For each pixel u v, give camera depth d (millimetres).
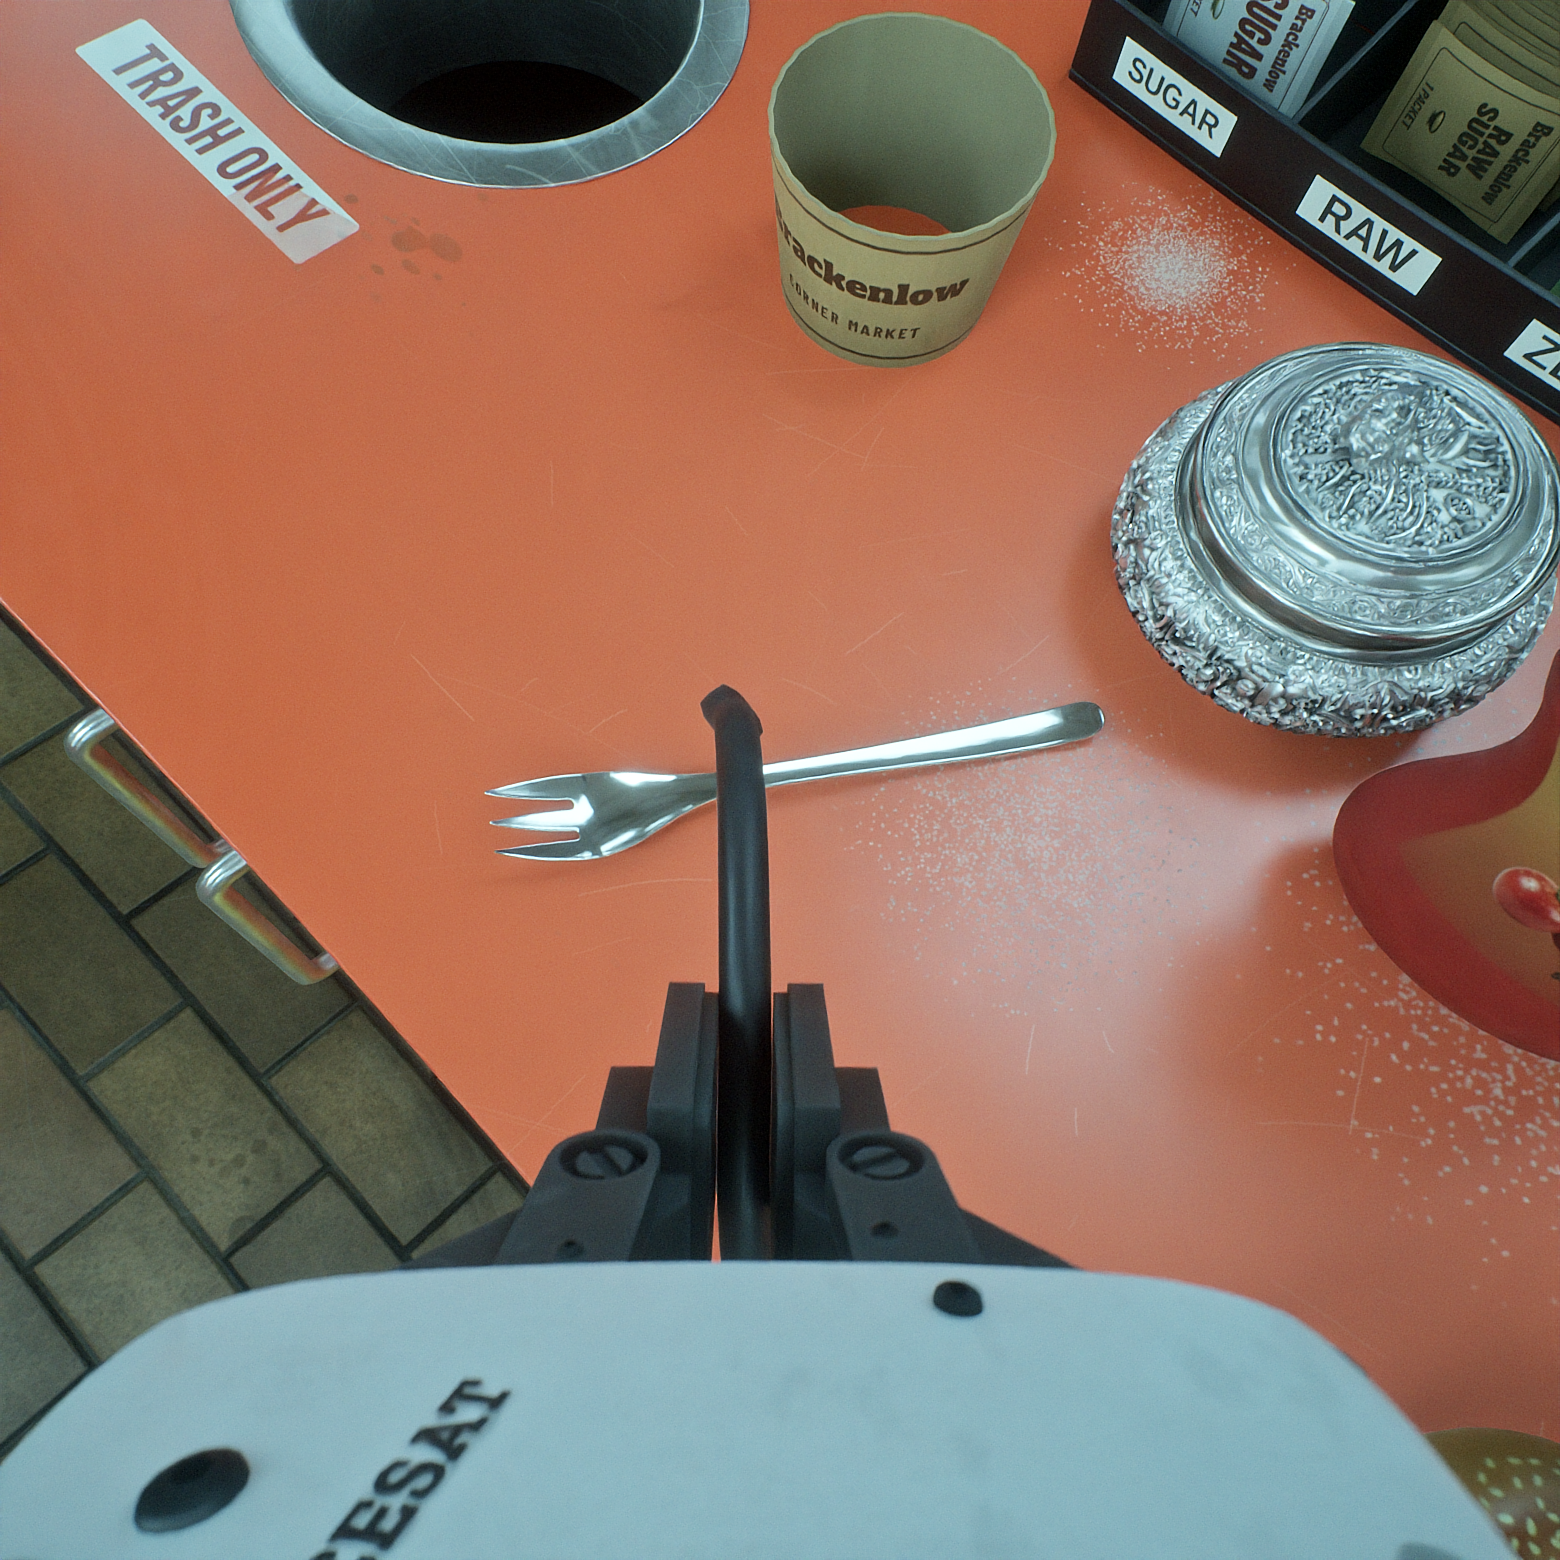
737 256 463
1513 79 445
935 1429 87
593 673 394
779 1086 152
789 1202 149
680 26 546
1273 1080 358
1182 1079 356
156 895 1243
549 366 438
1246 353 459
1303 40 471
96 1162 1150
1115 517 398
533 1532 78
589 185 470
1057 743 390
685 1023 166
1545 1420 331
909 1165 142
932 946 366
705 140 482
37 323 429
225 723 379
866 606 410
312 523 408
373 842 368
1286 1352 101
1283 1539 82
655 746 385
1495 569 353
